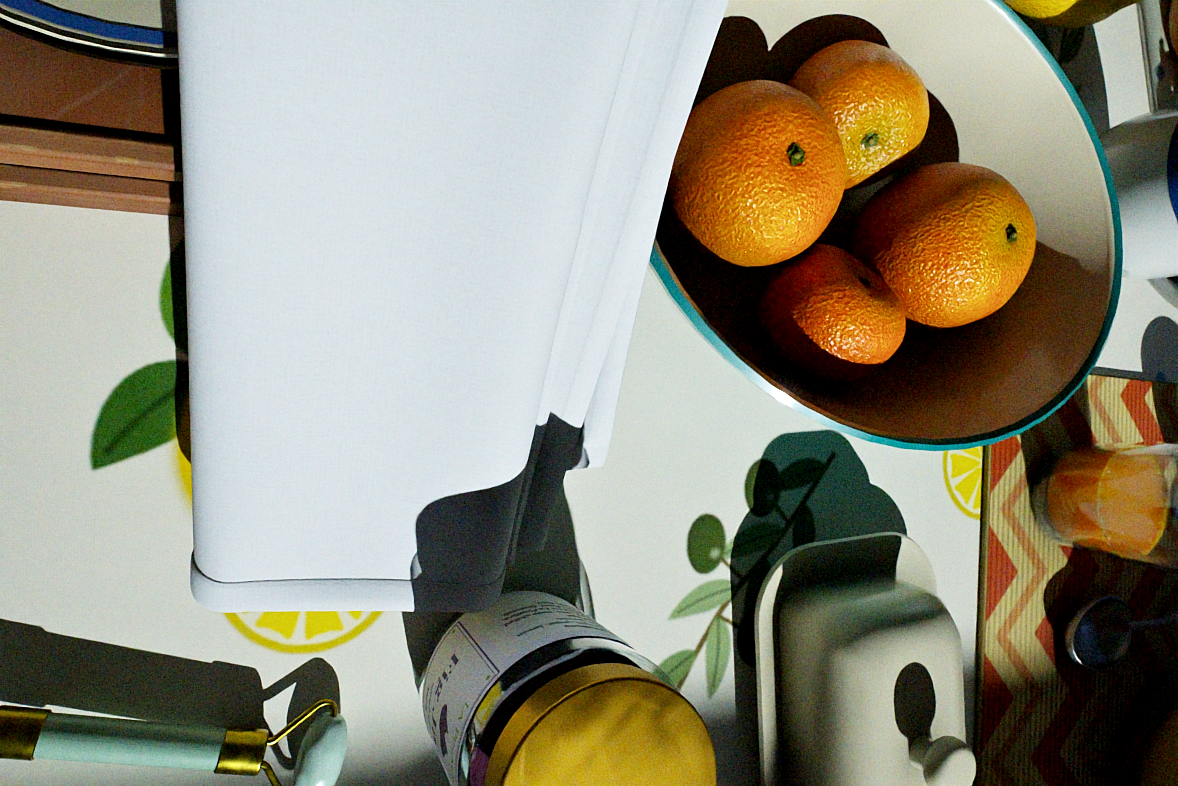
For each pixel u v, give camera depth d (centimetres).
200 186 17.0
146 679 25.2
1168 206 36.3
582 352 23.9
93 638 24.6
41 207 24.2
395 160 18.1
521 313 20.3
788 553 34.0
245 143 16.6
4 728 22.1
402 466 22.3
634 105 20.0
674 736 21.2
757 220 27.6
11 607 23.7
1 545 23.7
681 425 33.6
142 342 25.3
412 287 19.7
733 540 34.6
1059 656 42.7
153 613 25.3
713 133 27.5
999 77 33.5
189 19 15.5
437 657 27.0
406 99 17.5
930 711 31.9
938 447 29.3
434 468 22.4
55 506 24.3
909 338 37.0
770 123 26.9
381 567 23.7
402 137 17.9
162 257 25.6
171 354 25.7
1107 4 39.1
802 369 31.2
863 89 30.0
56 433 24.3
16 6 21.1
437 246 19.3
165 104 25.1
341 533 22.7
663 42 19.2
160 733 24.1
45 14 21.4
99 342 24.8
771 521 35.4
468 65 17.4
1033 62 32.6
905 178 32.7
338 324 19.6
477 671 23.5
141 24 22.5
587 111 18.2
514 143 18.2
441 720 24.2
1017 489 41.5
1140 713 45.5
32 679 23.9
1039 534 42.2
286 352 19.3
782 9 30.9
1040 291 35.7
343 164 17.8
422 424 21.6
